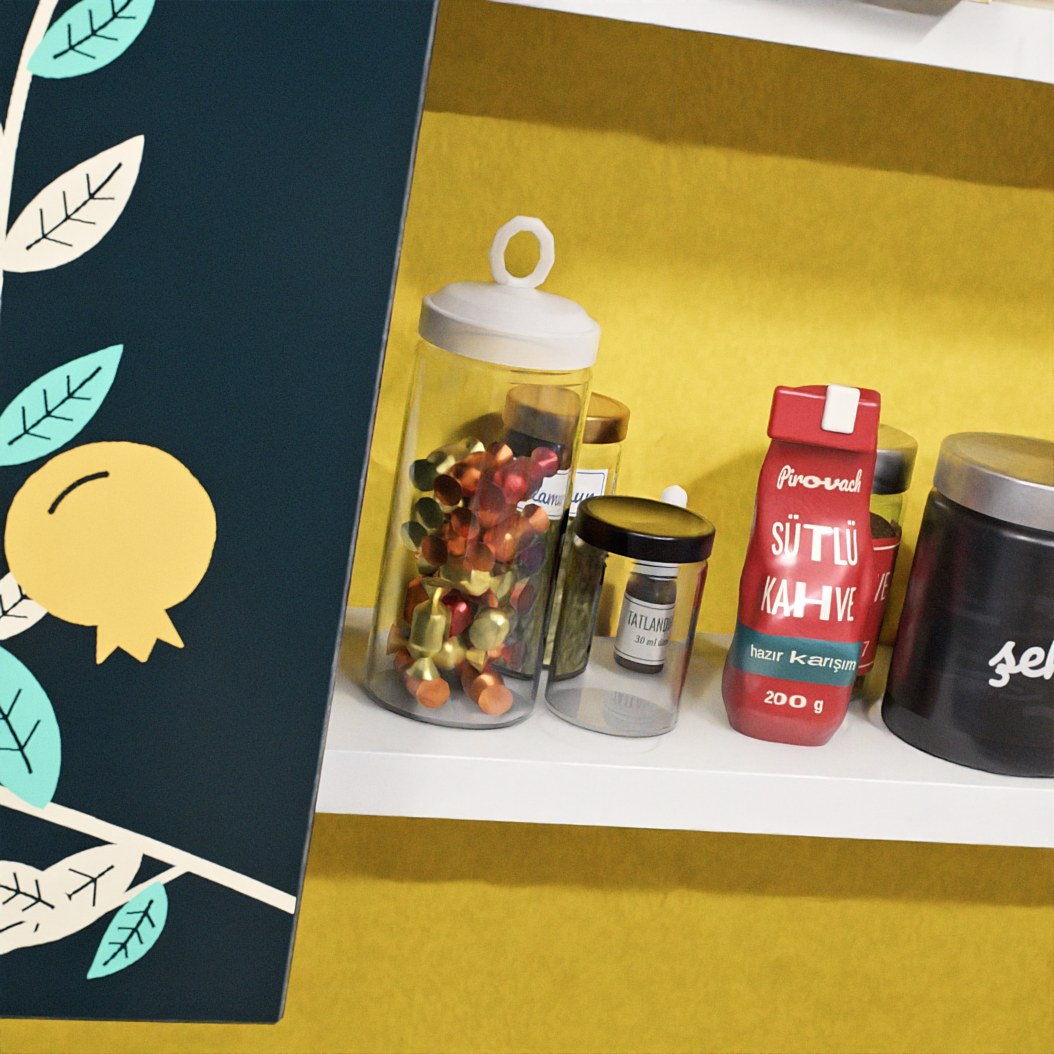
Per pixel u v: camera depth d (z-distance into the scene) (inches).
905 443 48.03
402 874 51.69
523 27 46.92
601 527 44.13
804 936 54.68
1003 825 46.12
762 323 49.98
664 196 48.64
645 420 49.98
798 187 49.29
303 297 32.32
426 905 52.06
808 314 50.17
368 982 52.26
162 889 34.37
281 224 31.96
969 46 41.26
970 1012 56.43
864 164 49.49
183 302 31.94
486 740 43.80
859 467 45.35
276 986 35.27
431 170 47.31
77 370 31.86
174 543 32.89
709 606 51.62
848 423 44.62
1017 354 51.64
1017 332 51.49
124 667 33.24
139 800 33.88
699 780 44.20
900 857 54.68
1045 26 41.50
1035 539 45.19
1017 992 56.59
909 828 45.62
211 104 31.26
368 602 49.66
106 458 32.31
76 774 33.53
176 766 33.87
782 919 54.40
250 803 34.31
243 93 31.32
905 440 48.27
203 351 32.20
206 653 33.48
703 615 51.65
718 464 50.68
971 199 50.32
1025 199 50.62
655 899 53.43
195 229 31.69
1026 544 45.22
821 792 44.91
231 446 32.69
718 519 51.06
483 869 52.14
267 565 33.32
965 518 45.81
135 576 32.90
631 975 53.86
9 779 33.31
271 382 32.56
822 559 45.44
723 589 51.58
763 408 50.55
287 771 34.30
